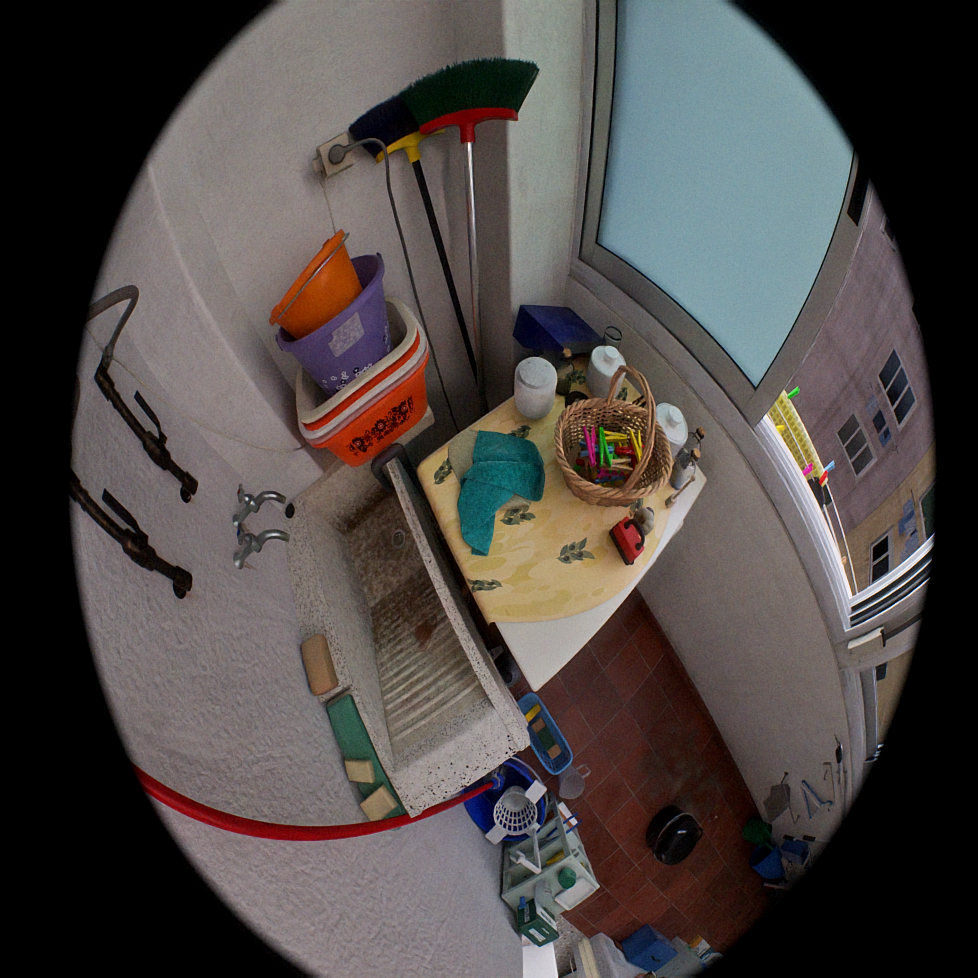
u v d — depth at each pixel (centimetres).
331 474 68.0
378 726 44.4
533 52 23.2
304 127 23.2
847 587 24.0
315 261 33.3
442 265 65.8
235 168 16.8
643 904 40.8
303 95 17.2
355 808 31.1
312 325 40.4
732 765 68.8
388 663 59.8
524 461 57.8
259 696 26.8
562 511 53.4
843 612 20.0
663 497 53.3
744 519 50.3
